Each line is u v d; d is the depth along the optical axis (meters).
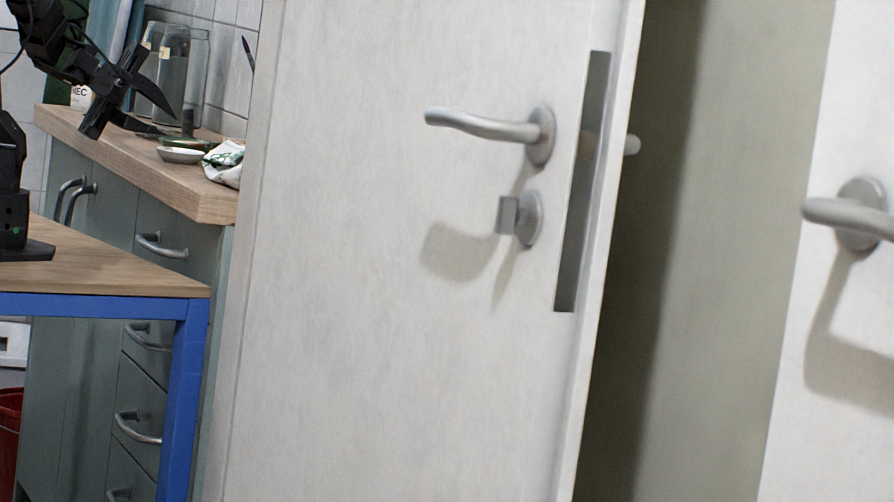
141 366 3.085
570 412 1.777
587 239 1.771
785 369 1.503
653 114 2.192
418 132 2.050
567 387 1.784
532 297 1.799
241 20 3.636
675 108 2.148
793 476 1.490
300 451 2.281
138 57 2.970
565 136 1.765
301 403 2.289
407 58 2.089
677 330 2.107
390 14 2.138
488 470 1.853
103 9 4.188
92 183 3.486
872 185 1.429
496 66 1.899
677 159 2.136
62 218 3.688
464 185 1.943
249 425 2.439
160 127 3.559
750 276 1.983
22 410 3.892
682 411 2.084
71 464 3.472
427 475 1.971
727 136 2.045
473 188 1.925
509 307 1.839
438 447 1.953
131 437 2.940
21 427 3.889
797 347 1.494
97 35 4.205
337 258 2.222
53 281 2.596
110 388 3.255
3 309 2.566
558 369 1.782
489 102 1.907
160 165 2.993
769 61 1.981
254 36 3.554
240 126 3.588
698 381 2.059
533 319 1.795
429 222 2.010
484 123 1.781
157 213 3.067
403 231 2.066
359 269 2.163
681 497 2.072
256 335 2.439
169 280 2.730
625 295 2.218
